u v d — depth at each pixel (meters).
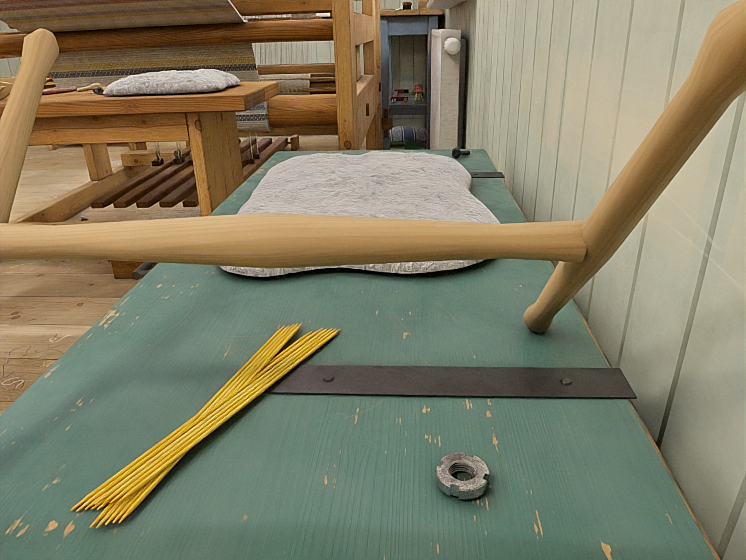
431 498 0.269
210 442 0.309
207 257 0.283
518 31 0.934
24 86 0.330
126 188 1.953
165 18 1.563
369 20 2.022
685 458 0.358
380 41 2.738
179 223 0.285
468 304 0.455
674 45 0.375
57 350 1.360
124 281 1.735
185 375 0.371
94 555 0.241
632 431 0.308
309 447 0.304
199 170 1.135
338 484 0.279
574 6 0.608
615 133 0.492
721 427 0.316
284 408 0.336
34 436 0.316
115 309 0.462
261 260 0.281
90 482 0.282
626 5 0.458
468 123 1.774
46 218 2.202
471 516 0.258
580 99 0.591
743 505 0.292
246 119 1.875
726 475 0.309
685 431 0.359
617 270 0.485
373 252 0.276
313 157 0.824
